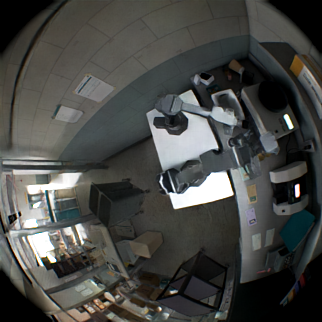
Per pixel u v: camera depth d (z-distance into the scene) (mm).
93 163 2568
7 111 323
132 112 1246
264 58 417
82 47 364
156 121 995
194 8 238
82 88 677
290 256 284
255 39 337
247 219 662
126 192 1754
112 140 1794
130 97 995
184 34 451
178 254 1814
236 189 728
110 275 1867
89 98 811
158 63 687
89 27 254
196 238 1687
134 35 415
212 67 779
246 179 690
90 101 853
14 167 853
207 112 498
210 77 744
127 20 297
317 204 239
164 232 1968
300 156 462
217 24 339
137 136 1937
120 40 424
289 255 295
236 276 726
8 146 625
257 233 605
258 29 218
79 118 1003
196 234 1693
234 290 537
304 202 323
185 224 1794
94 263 2333
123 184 2010
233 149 249
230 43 491
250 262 575
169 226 1927
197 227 1696
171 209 1922
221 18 278
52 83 480
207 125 847
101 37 356
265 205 606
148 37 451
